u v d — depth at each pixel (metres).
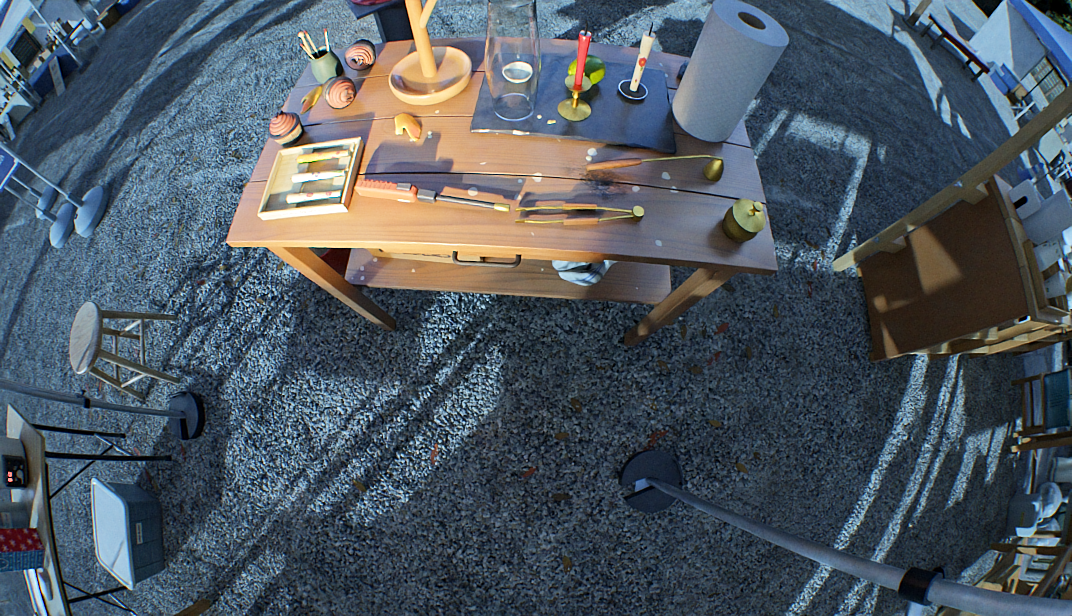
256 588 0.968
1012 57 2.287
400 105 0.609
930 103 1.982
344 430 1.182
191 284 1.316
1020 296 0.522
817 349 1.294
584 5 1.872
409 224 0.539
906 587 0.191
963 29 3.715
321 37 1.790
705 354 1.283
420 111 0.604
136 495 0.929
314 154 0.554
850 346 1.316
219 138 1.560
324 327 1.287
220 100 1.662
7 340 1.124
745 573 1.046
